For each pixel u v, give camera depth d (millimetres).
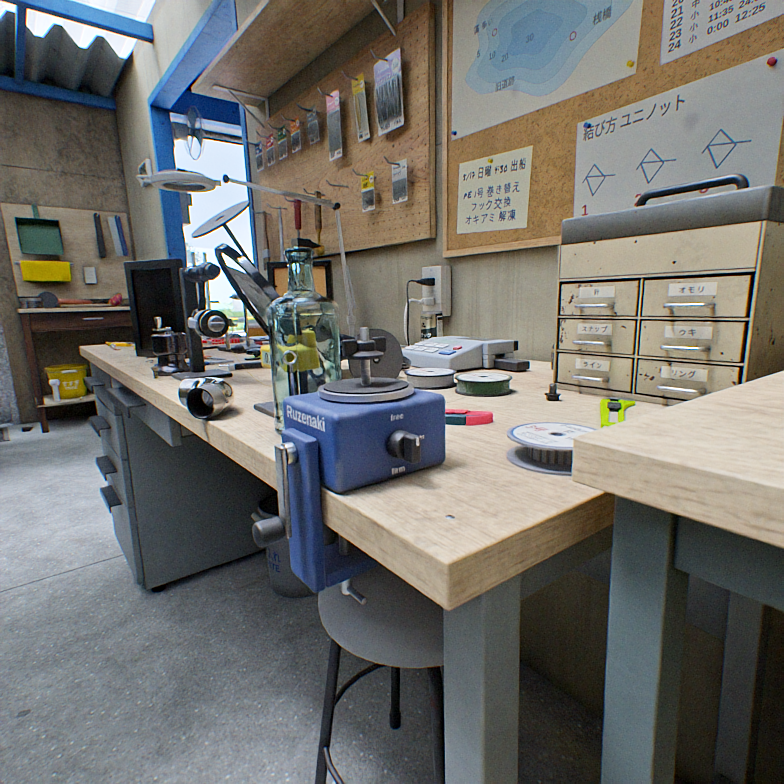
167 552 1525
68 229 3758
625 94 822
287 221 1811
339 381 433
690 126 754
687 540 274
